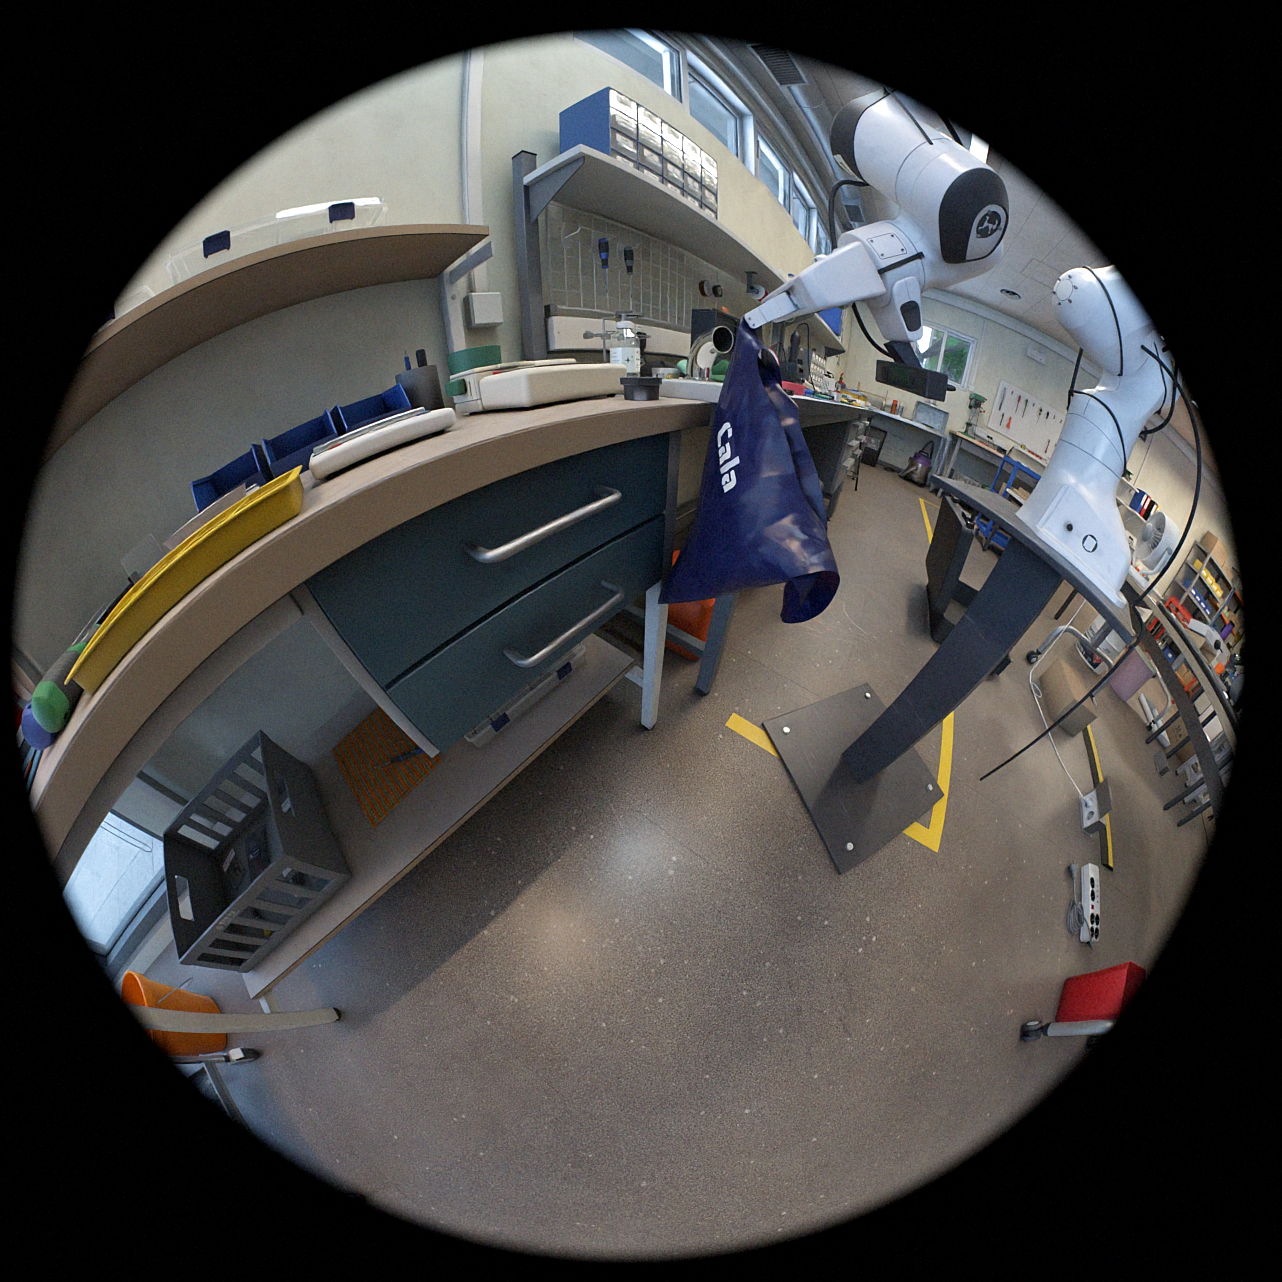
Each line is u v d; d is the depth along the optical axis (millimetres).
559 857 623
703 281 713
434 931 477
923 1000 280
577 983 433
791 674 967
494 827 663
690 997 408
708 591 380
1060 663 726
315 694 584
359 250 149
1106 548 120
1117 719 560
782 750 777
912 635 1083
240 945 190
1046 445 1553
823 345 1960
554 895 564
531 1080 268
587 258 507
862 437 1544
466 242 238
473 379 278
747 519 295
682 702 908
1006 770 623
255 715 455
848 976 383
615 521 342
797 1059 272
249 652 122
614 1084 273
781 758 766
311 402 327
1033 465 1848
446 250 244
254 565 93
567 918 530
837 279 120
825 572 324
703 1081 269
